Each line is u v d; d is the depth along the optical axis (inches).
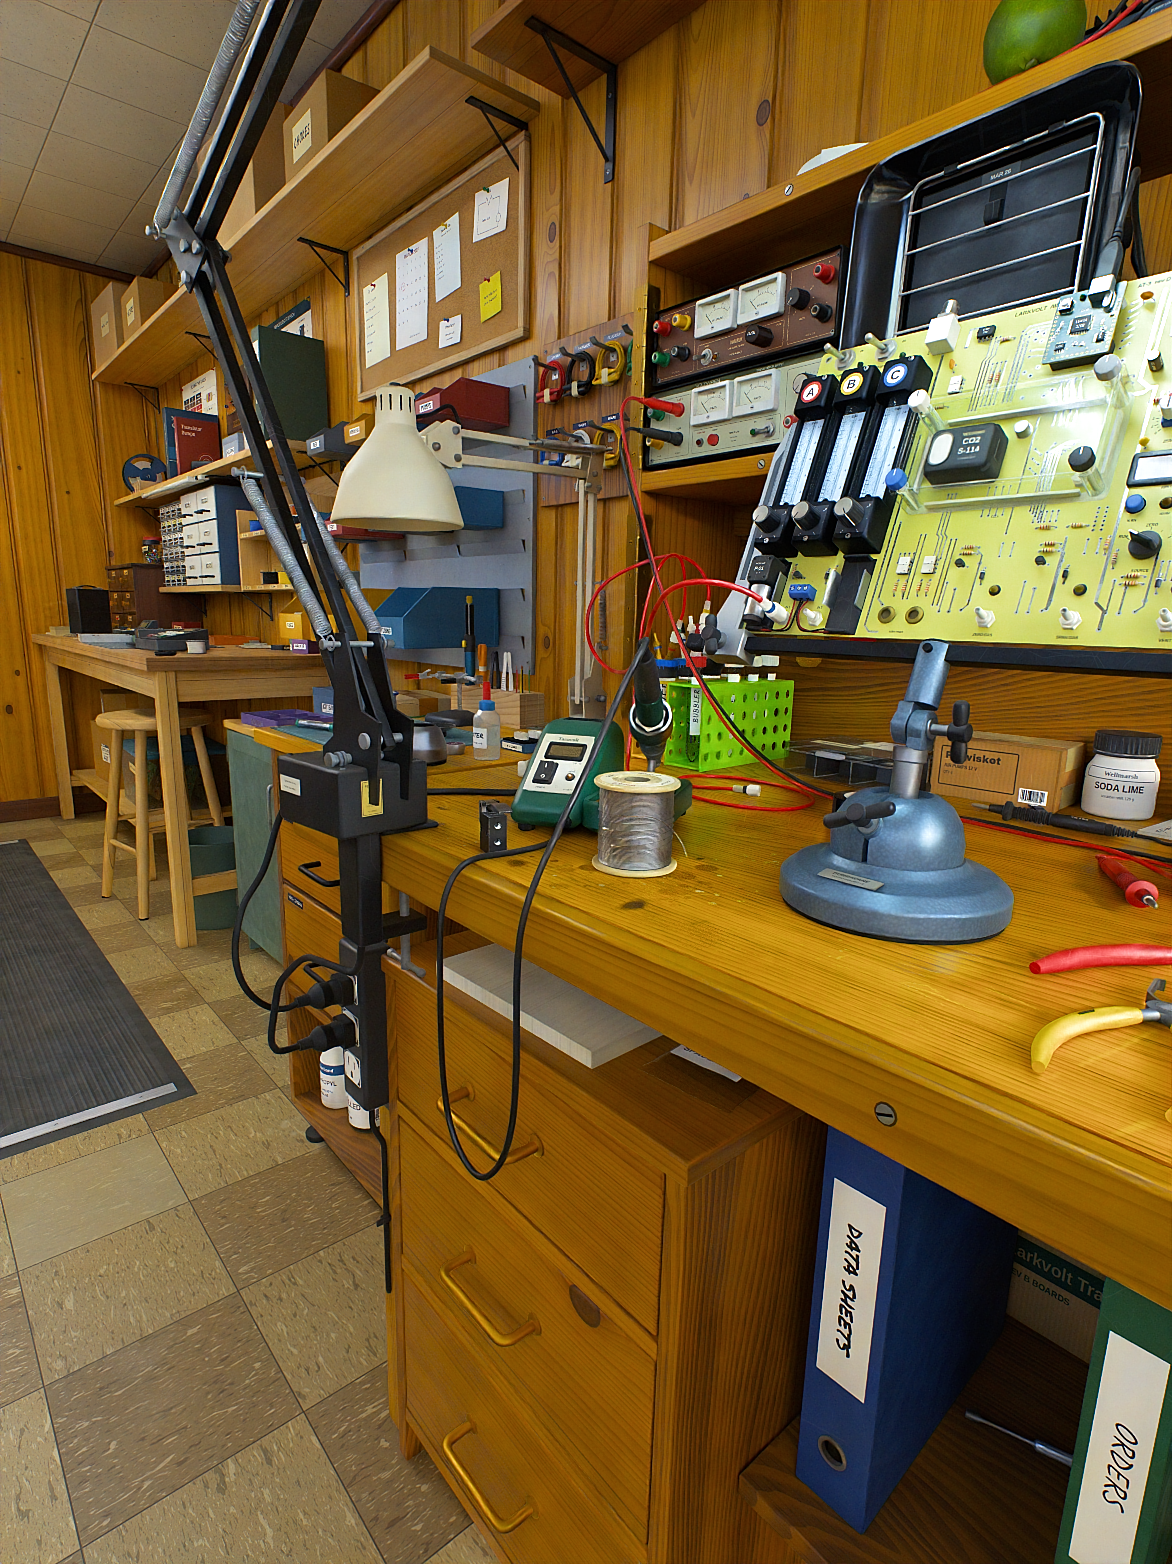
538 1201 25.42
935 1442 25.39
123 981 81.62
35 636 133.61
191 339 114.41
